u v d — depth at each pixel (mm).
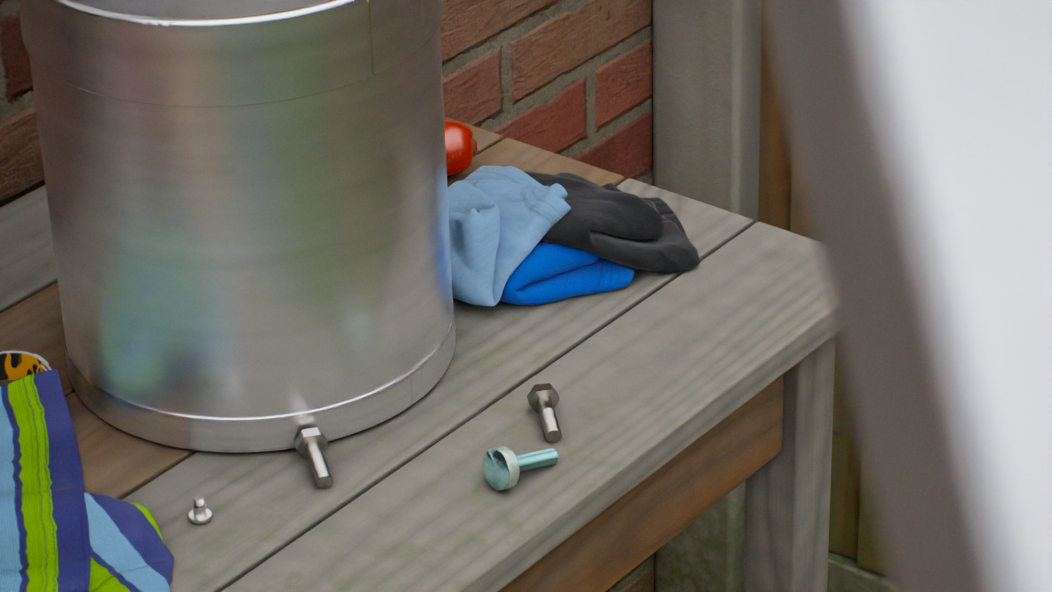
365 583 1562
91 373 1701
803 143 158
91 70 1569
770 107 2594
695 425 1715
